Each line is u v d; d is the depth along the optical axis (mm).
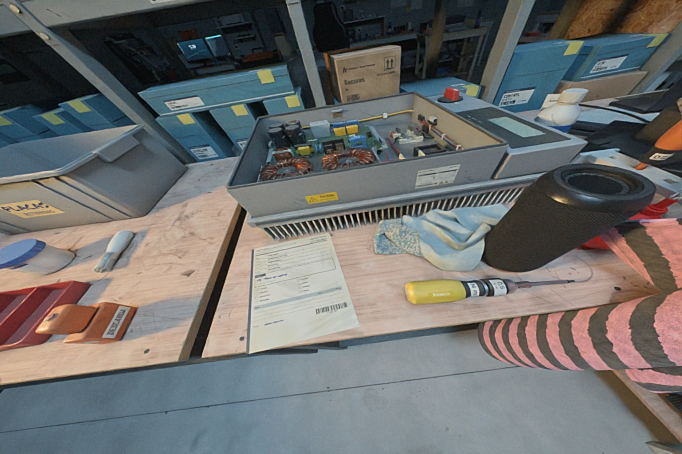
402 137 456
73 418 846
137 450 754
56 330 240
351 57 549
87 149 599
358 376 830
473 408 725
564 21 842
